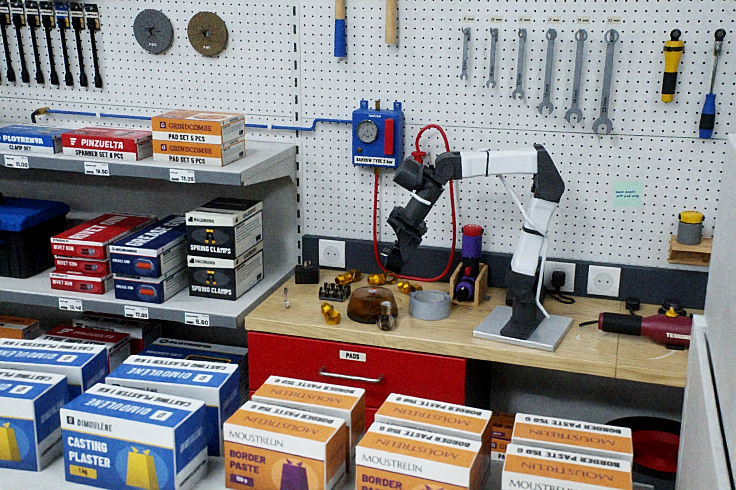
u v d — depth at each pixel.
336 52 2.523
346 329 2.285
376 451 0.986
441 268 2.622
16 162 2.489
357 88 2.572
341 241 2.684
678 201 2.407
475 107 2.489
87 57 2.793
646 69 2.337
